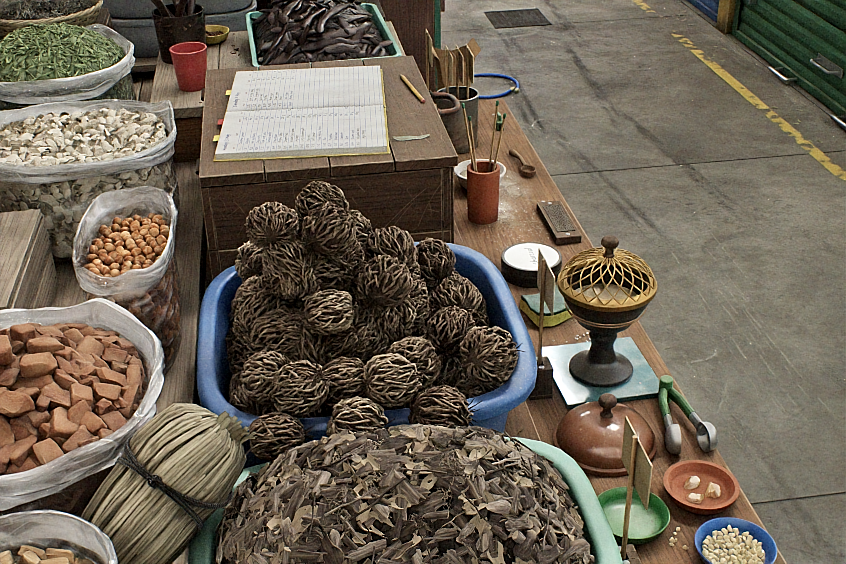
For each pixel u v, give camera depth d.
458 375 1.405
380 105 1.852
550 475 1.166
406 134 1.764
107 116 1.916
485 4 6.012
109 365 1.249
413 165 1.682
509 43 5.408
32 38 2.023
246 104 1.870
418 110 1.855
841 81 4.456
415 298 1.417
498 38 5.482
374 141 1.713
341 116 1.809
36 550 1.008
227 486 1.099
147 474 1.056
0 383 1.158
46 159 1.768
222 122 1.808
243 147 1.705
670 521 1.344
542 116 4.555
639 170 4.063
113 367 1.230
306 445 1.125
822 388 2.851
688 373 2.925
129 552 1.046
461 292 1.458
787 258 3.456
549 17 5.772
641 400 1.560
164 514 1.053
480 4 6.015
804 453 2.625
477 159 2.208
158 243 1.575
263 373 1.288
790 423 2.727
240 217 1.688
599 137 4.345
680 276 3.374
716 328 3.113
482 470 1.071
